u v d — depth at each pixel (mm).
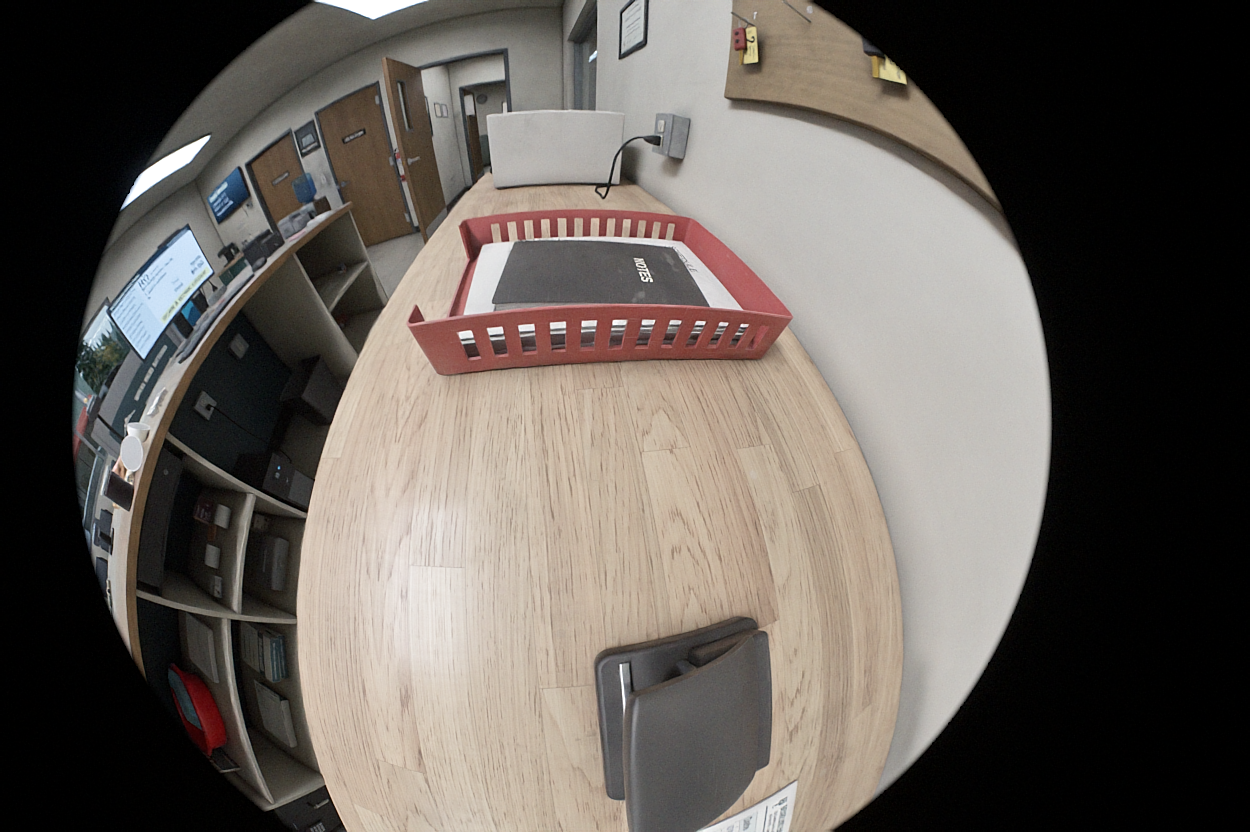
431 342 202
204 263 400
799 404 222
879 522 149
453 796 62
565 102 1597
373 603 139
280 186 1563
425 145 1743
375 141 1647
